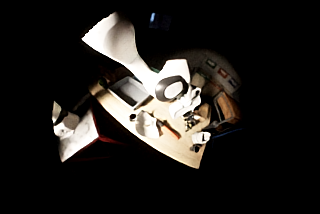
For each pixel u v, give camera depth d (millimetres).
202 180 1046
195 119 573
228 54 994
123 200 504
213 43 981
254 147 950
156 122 445
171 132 421
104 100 374
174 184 895
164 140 407
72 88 775
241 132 1759
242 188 731
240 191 714
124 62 151
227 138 1883
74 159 176
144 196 656
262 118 1149
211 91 1574
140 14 734
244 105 1675
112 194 490
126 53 122
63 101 586
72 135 181
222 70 1314
